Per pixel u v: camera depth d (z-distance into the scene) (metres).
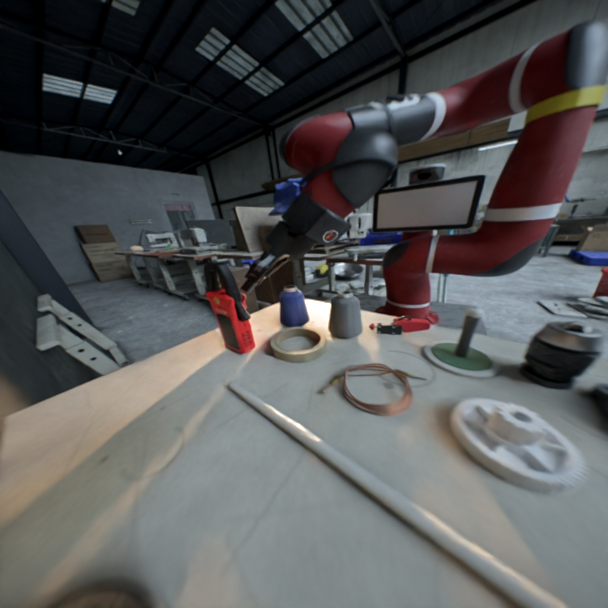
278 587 0.123
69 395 0.290
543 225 0.402
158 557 0.138
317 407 0.244
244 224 1.843
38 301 1.230
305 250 0.334
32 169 3.539
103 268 4.147
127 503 0.167
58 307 1.304
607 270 1.803
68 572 0.134
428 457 0.185
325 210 0.265
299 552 0.136
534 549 0.131
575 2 3.719
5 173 3.356
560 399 0.233
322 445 0.190
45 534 0.153
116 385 0.304
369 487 0.158
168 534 0.148
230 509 0.160
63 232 3.957
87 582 0.130
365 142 0.241
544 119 0.330
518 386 0.254
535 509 0.148
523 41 4.189
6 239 1.434
